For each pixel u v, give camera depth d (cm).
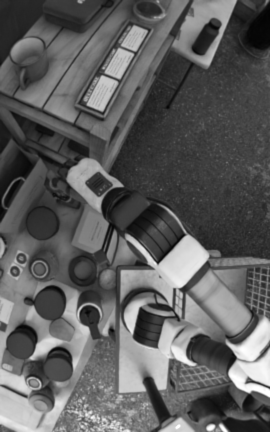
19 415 92.8
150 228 38.3
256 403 165.1
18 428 93.4
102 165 73.9
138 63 61.2
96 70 57.7
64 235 103.2
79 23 55.5
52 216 91.5
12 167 85.6
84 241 97.8
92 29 60.3
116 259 105.3
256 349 34.8
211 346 55.9
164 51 101.3
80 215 104.5
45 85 57.7
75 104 56.4
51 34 58.7
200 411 164.6
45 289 89.8
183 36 118.8
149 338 71.6
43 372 90.0
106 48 60.4
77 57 59.2
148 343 71.4
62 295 91.1
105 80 58.2
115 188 45.6
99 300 92.7
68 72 58.7
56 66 58.4
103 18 60.9
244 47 207.7
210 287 37.7
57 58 58.5
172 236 38.7
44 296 89.2
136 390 92.7
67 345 100.3
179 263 37.7
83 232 97.9
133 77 60.7
